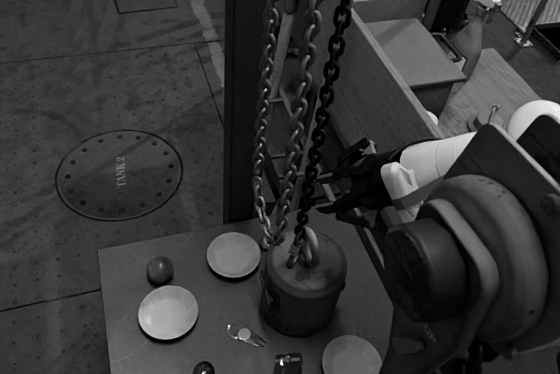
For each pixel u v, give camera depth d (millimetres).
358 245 1235
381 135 1211
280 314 1018
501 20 3567
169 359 1019
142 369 1002
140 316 1052
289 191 701
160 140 2540
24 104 2622
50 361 1806
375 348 1071
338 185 1552
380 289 1163
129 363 1007
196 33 3151
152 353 1024
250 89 965
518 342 314
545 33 3974
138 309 1081
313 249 927
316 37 1488
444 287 283
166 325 1059
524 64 3245
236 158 1093
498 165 304
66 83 2753
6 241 2100
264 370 1021
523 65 3237
